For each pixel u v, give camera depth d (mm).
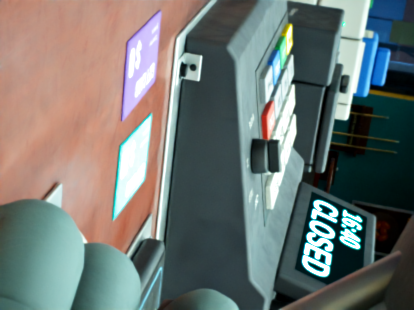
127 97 602
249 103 809
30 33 407
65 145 489
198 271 835
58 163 482
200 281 838
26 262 107
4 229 110
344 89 1260
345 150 8498
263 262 867
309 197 1057
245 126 788
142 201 720
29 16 402
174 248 831
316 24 1217
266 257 878
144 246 715
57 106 464
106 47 535
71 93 483
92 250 130
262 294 831
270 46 930
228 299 138
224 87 767
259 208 867
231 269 827
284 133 997
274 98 923
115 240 649
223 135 783
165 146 768
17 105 407
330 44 1198
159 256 713
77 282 114
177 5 719
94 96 528
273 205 909
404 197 8573
